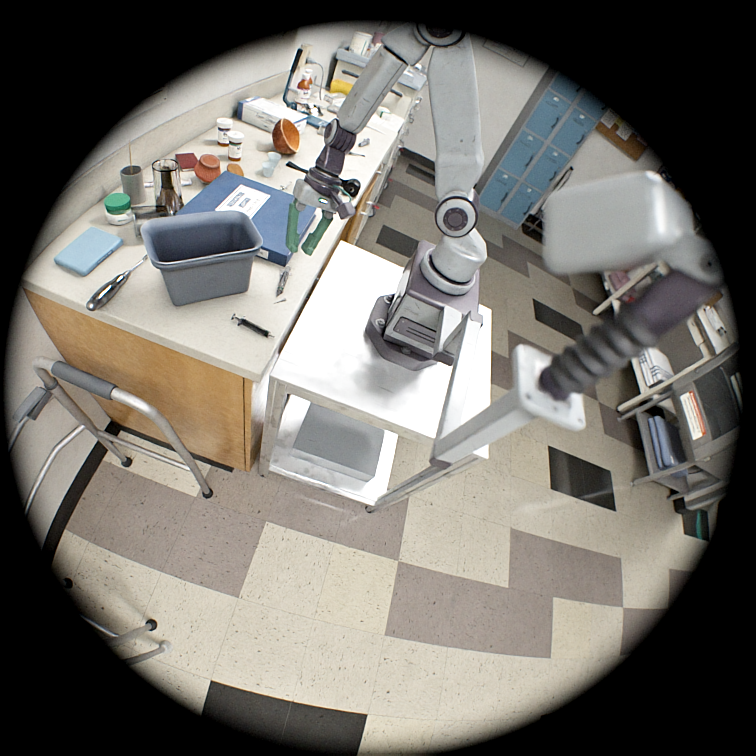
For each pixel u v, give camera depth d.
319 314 0.809
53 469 0.907
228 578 1.159
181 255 0.634
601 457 2.184
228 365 0.632
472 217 0.551
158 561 1.102
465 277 0.647
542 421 2.145
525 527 1.700
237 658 1.035
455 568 1.468
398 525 1.482
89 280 0.599
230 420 0.873
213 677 0.975
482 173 3.524
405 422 0.737
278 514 1.336
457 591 1.416
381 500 1.289
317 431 1.307
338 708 1.047
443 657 1.254
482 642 1.332
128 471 1.211
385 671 1.165
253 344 0.659
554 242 0.170
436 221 0.581
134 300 0.614
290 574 1.239
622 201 0.134
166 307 0.632
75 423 0.972
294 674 1.067
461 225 0.564
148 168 0.820
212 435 1.013
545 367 0.235
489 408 0.294
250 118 1.103
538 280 3.123
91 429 0.901
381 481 1.401
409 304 0.665
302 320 0.781
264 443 1.032
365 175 1.173
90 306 0.549
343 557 1.337
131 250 0.669
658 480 2.009
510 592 1.491
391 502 1.244
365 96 0.445
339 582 1.283
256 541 1.257
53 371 0.571
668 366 2.446
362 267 0.954
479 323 0.510
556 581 1.598
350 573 1.314
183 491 1.252
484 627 1.369
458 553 1.509
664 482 2.022
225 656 1.025
